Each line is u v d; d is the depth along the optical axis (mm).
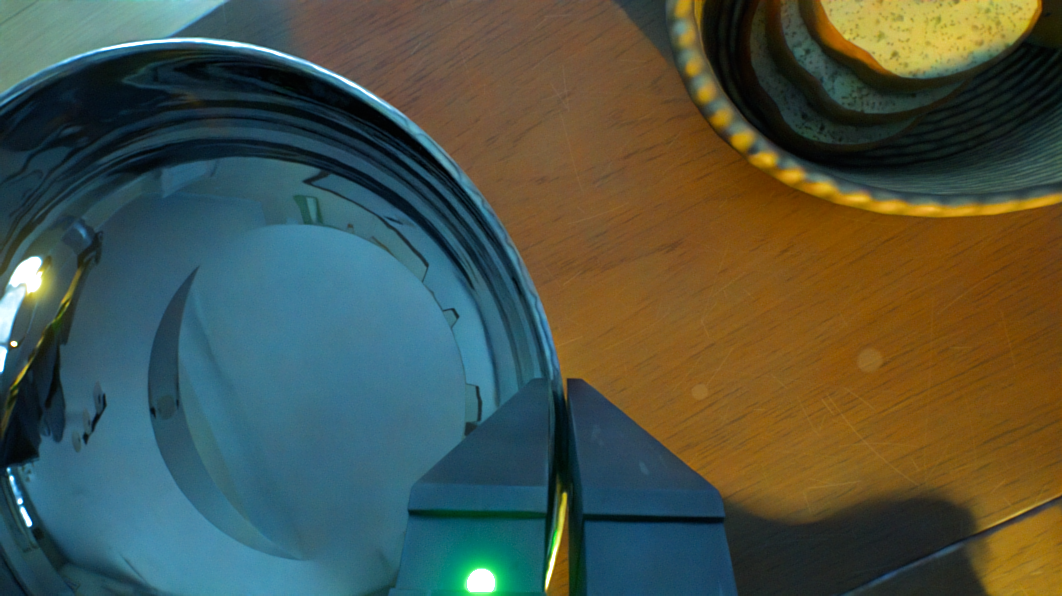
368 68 310
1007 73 285
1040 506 310
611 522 107
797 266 305
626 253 310
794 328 308
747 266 307
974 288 301
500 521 107
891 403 308
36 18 1091
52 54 1095
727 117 225
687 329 312
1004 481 308
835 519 316
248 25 312
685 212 306
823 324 307
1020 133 282
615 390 317
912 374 306
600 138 306
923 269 301
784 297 307
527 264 314
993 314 301
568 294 314
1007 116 287
